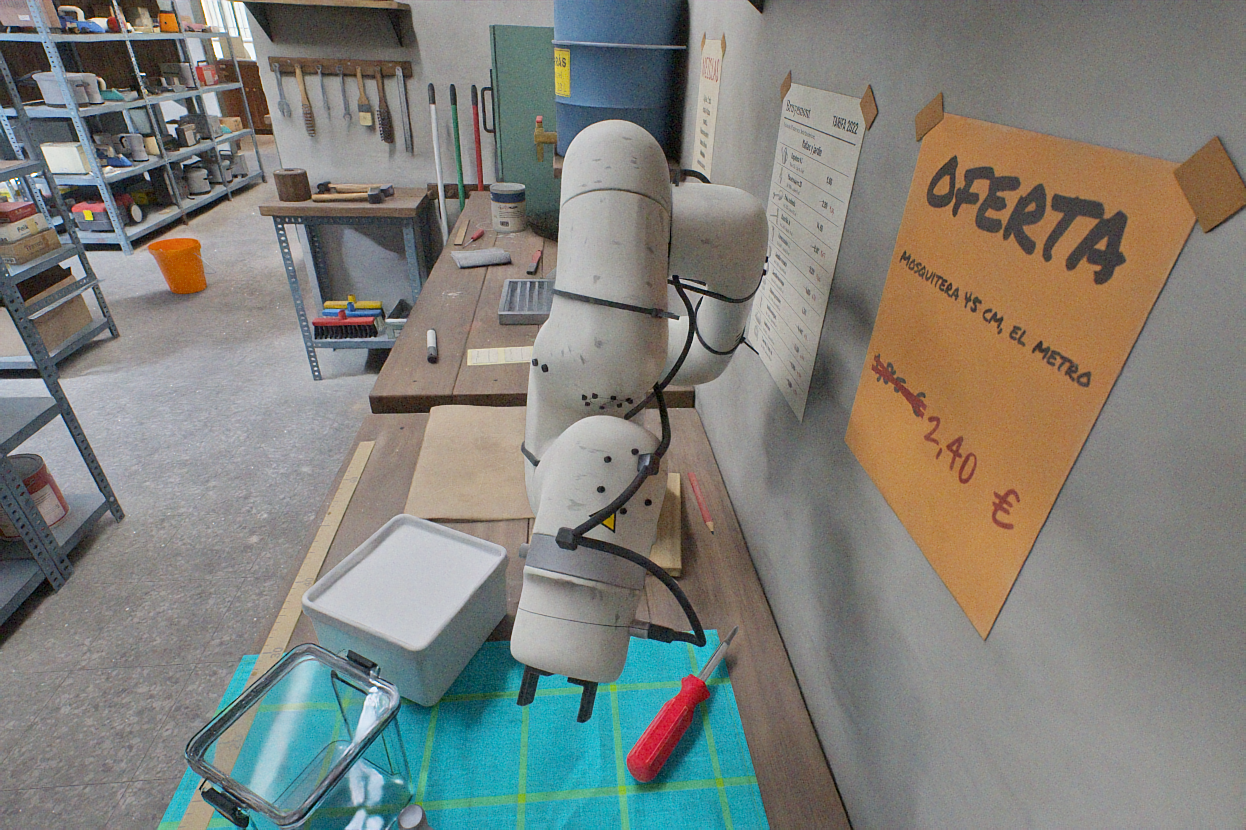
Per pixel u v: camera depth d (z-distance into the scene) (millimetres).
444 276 1617
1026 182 326
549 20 2563
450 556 678
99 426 2528
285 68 2549
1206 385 238
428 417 1063
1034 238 321
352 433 2550
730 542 836
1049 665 317
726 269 530
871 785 508
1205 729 240
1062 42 302
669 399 1153
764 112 737
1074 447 298
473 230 1989
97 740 1442
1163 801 258
